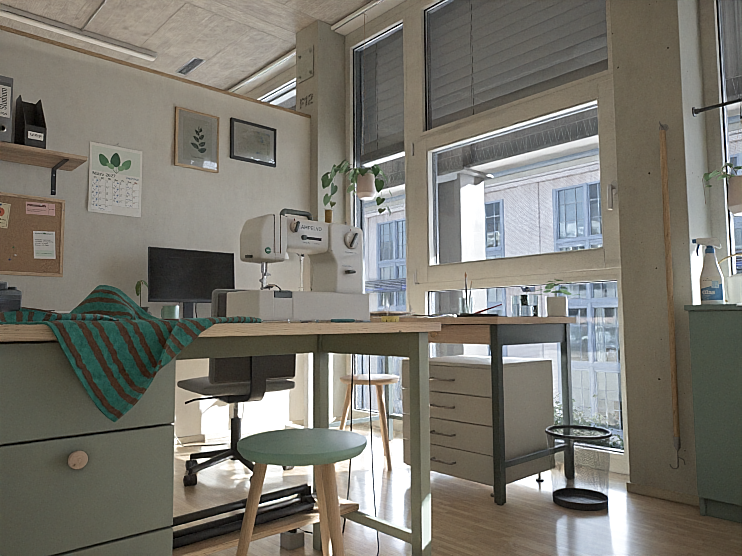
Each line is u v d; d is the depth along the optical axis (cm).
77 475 97.7
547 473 280.1
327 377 192.7
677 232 240.1
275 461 128.0
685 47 247.4
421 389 157.8
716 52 256.7
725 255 250.3
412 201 392.7
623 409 279.8
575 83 306.8
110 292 140.7
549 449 236.2
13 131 305.2
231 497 245.0
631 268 253.6
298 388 416.8
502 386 236.2
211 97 384.5
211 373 256.8
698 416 218.8
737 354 210.2
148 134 354.1
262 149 406.7
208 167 377.8
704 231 249.1
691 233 238.4
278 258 152.9
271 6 420.7
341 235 167.7
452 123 369.2
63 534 95.7
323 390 191.3
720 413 213.3
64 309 316.4
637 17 256.8
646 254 249.1
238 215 392.7
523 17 353.8
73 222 322.2
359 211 446.9
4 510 90.4
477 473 242.9
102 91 337.3
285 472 285.4
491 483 237.5
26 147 283.1
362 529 206.1
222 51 489.8
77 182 325.0
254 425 390.9
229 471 288.1
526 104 329.0
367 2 416.1
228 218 387.4
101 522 99.8
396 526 163.7
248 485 263.0
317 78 435.6
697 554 182.0
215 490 255.5
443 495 245.8
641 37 255.1
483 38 373.6
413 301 387.7
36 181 311.1
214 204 381.1
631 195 255.1
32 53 313.6
